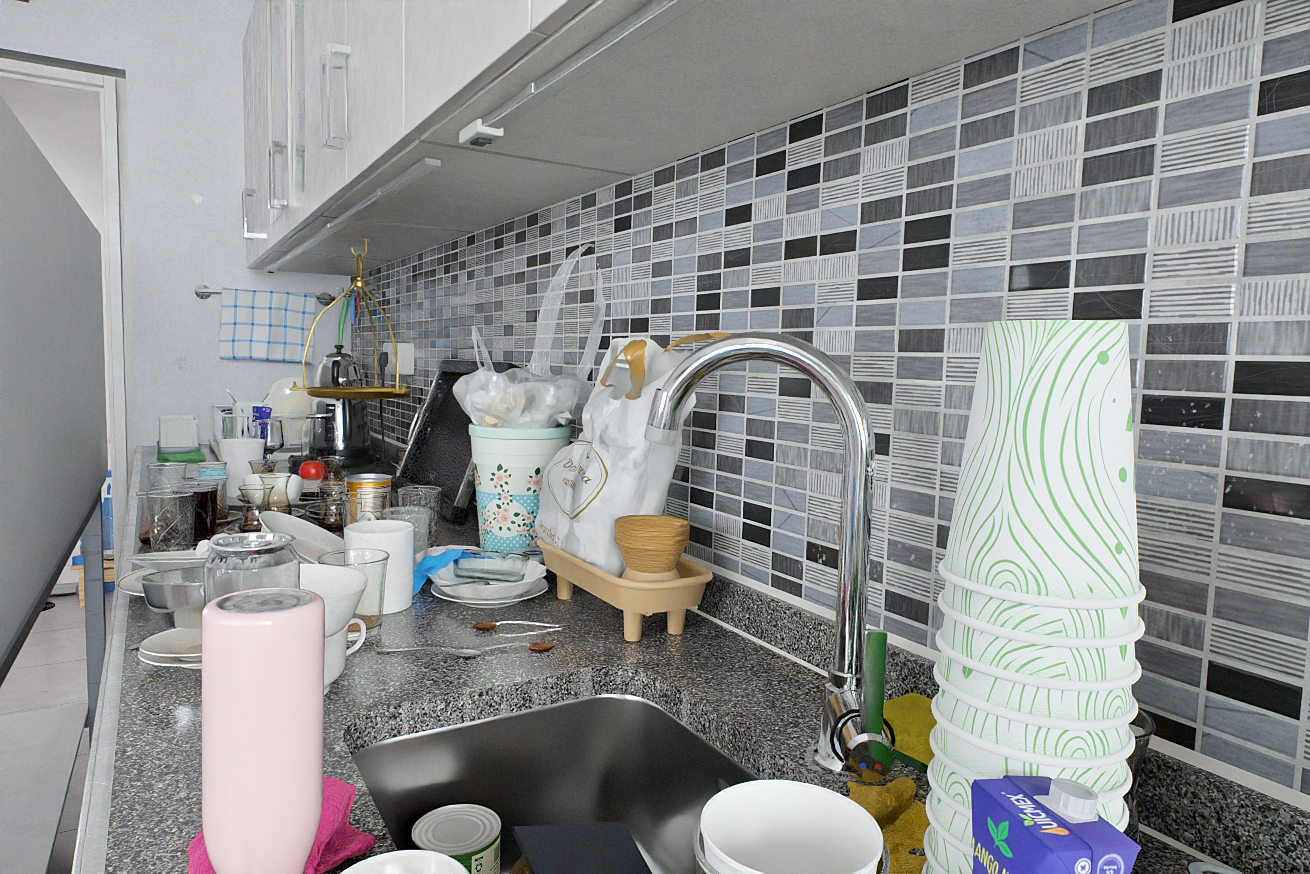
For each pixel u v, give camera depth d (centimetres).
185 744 65.7
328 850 50.0
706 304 104.3
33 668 308.7
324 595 81.2
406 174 119.1
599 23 65.2
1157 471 57.8
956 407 72.2
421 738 76.1
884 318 79.0
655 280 114.7
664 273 112.6
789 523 91.6
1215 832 53.3
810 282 87.8
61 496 138.6
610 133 97.0
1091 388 31.6
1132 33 58.6
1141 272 58.5
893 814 56.9
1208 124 54.6
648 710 84.7
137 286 256.6
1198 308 55.3
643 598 89.1
